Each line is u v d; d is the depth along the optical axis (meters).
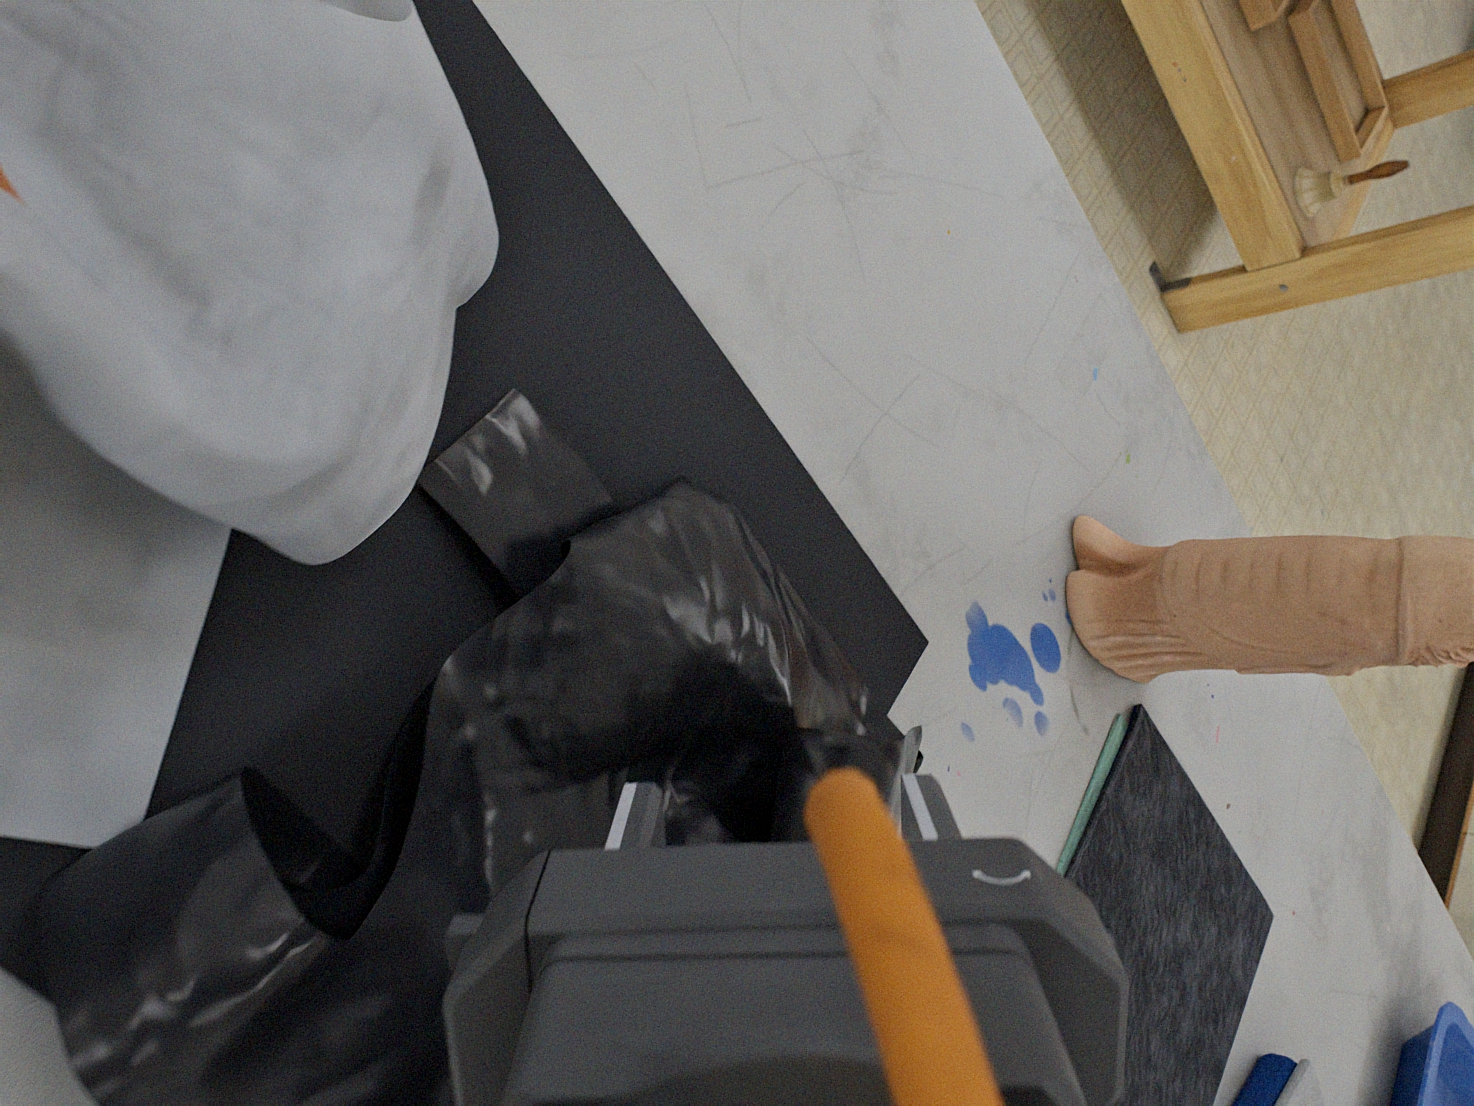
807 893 0.208
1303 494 2.452
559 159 0.399
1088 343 0.610
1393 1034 0.792
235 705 0.317
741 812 0.423
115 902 0.271
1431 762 2.800
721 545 0.401
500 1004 0.207
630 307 0.414
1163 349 2.120
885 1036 0.088
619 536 0.365
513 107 0.388
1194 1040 0.615
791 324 0.469
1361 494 2.647
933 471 0.520
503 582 0.372
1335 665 0.517
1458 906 2.475
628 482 0.408
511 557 0.366
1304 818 0.730
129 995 0.261
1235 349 2.302
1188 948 0.618
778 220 0.469
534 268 0.389
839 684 0.451
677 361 0.426
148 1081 0.265
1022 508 0.562
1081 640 0.583
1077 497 0.593
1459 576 0.458
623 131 0.421
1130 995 0.580
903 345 0.513
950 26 0.553
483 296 0.376
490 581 0.369
